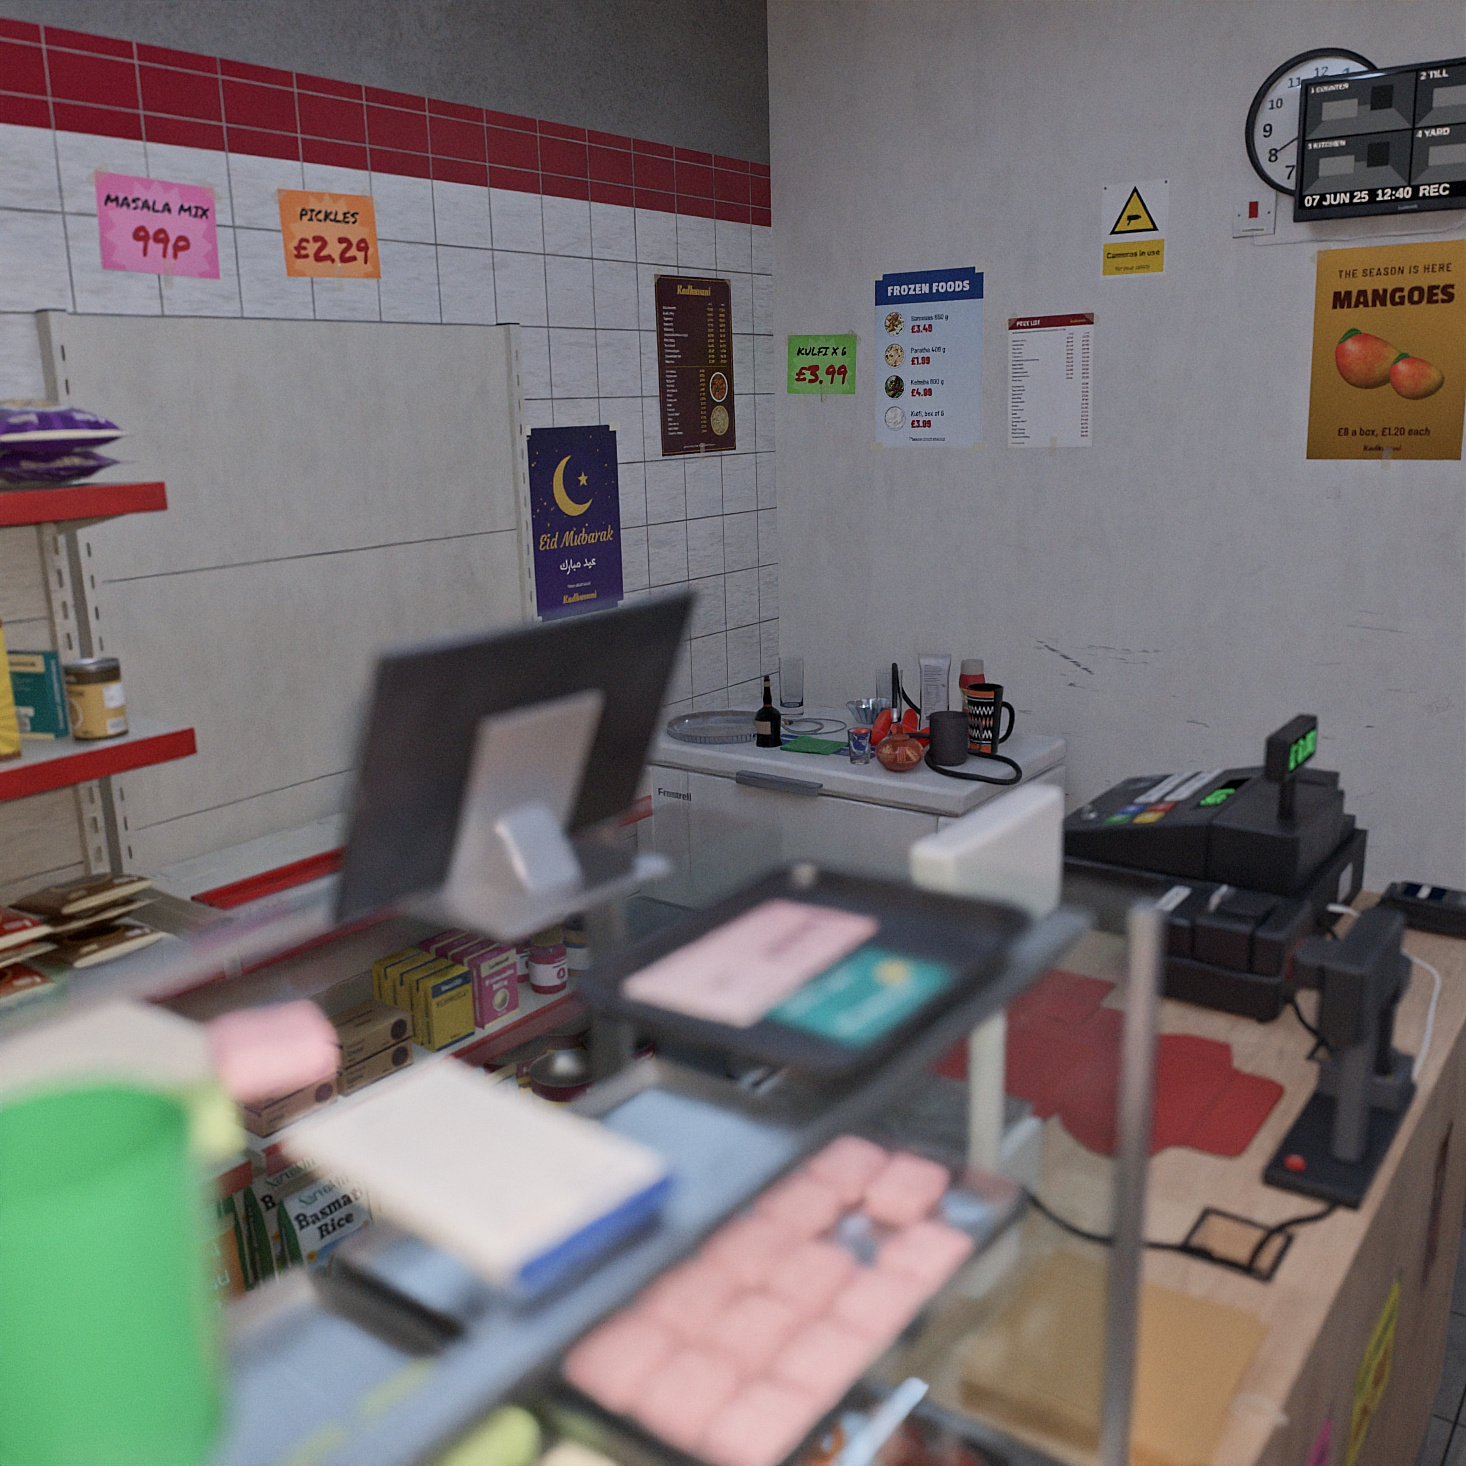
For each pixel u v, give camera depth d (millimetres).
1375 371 2711
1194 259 2877
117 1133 386
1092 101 2934
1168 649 3090
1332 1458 1323
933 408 3317
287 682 2453
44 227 2030
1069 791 3313
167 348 2188
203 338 2236
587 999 612
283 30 2307
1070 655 3238
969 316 3210
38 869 2123
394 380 2561
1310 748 1785
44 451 1780
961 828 1020
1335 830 1876
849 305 3398
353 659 2565
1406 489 2723
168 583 2242
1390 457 2728
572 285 2941
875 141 3262
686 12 3124
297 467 2414
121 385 2134
